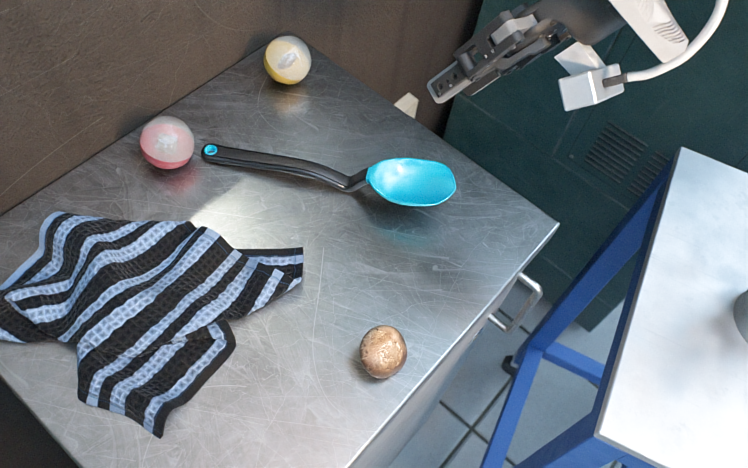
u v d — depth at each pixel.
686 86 1.004
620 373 0.679
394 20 1.037
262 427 0.553
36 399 0.547
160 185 0.674
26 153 0.618
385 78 1.148
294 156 0.711
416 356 0.602
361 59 1.032
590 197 1.298
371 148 0.728
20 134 0.599
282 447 0.546
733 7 0.883
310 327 0.606
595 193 1.282
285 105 0.750
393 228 0.674
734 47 0.916
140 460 0.529
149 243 0.624
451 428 1.489
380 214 0.682
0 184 0.617
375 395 0.578
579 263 1.453
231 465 0.534
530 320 1.657
